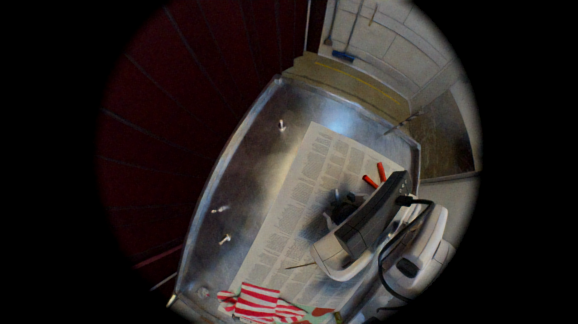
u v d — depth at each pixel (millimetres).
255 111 286
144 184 345
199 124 674
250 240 199
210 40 402
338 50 1445
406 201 74
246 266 177
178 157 548
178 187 615
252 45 661
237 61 674
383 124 267
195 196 792
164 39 181
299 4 740
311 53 1689
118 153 191
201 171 840
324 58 1642
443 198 480
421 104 1079
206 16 277
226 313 112
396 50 883
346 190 227
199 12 230
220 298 133
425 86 956
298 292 153
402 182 94
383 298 164
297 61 1594
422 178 799
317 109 286
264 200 225
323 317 113
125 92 151
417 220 52
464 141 324
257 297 140
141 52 140
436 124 715
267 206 221
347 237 80
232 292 147
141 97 232
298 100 295
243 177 239
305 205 221
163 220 512
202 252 181
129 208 220
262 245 195
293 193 228
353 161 245
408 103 1396
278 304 131
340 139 261
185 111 527
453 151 448
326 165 244
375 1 452
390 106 1343
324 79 1455
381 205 87
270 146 258
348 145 257
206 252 182
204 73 460
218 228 204
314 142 259
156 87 294
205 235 196
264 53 905
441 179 553
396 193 90
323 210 217
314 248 133
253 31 604
